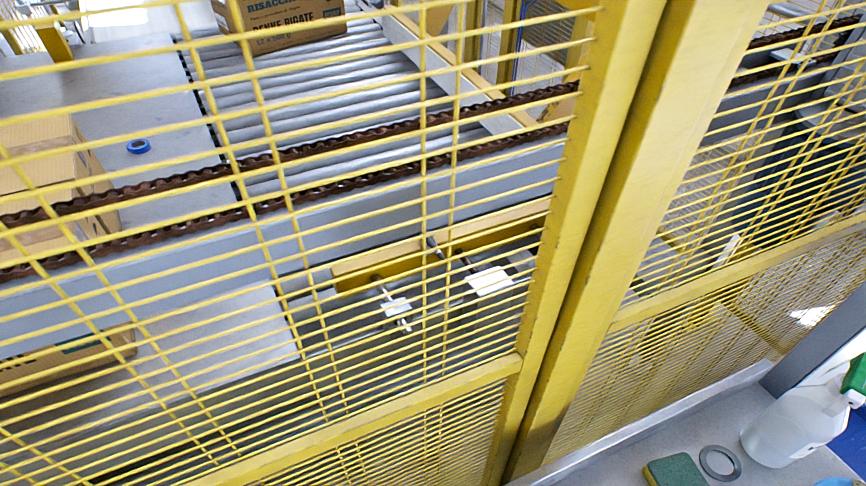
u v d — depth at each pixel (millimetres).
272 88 1771
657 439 804
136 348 1025
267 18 1878
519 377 645
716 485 755
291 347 1037
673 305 692
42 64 1890
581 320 561
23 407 942
